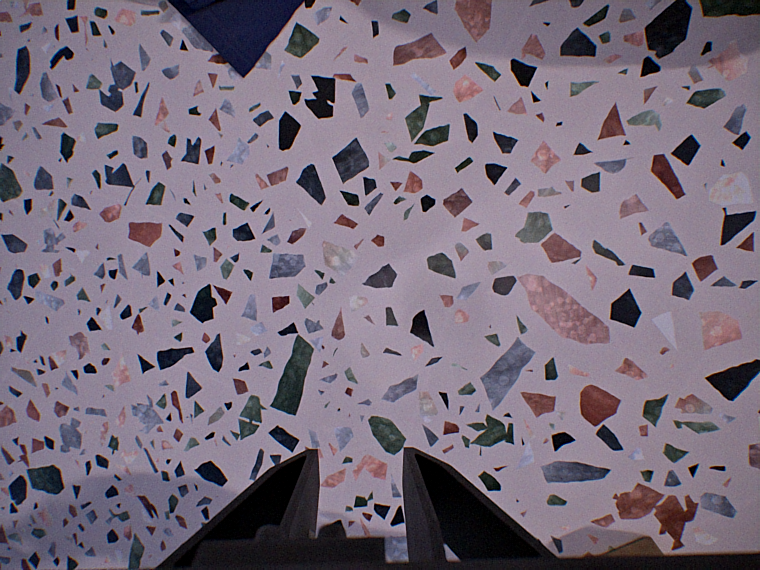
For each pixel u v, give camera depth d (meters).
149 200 0.349
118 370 0.373
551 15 0.265
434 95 0.287
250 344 0.338
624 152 0.262
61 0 0.352
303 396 0.331
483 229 0.287
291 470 0.096
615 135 0.262
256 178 0.324
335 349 0.321
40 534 0.414
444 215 0.292
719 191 0.252
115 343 0.371
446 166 0.289
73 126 0.361
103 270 0.367
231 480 0.354
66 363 0.386
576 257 0.274
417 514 0.079
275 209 0.322
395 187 0.299
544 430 0.289
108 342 0.373
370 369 0.315
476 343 0.295
